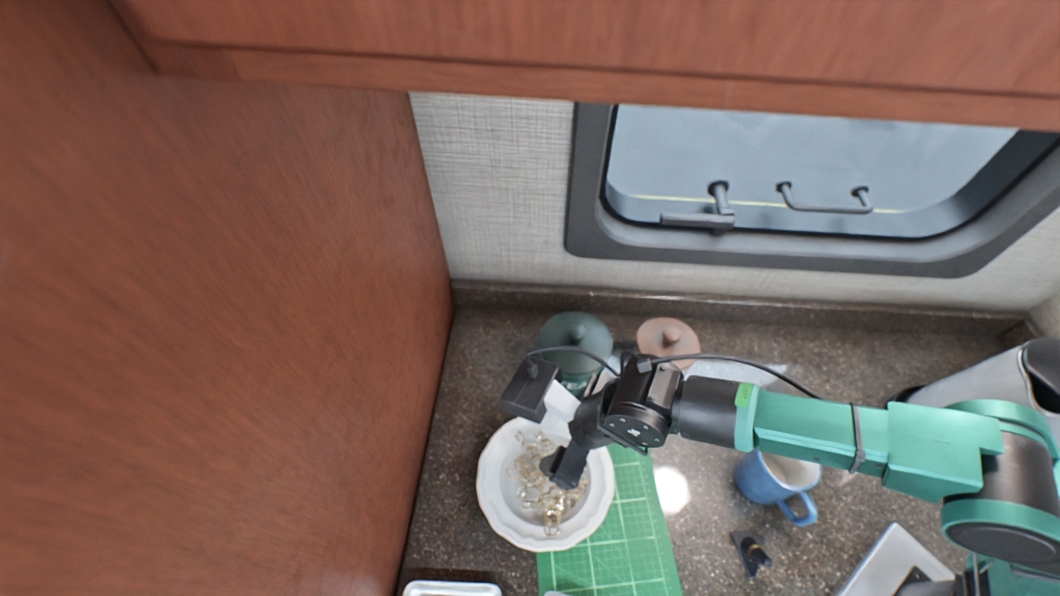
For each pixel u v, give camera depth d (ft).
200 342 0.745
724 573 1.935
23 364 0.495
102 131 0.566
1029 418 1.013
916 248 2.307
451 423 2.271
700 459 2.217
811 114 0.642
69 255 0.536
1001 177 2.060
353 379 1.346
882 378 2.523
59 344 0.530
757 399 1.220
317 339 1.122
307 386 1.088
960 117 0.637
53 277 0.520
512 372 2.451
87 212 0.553
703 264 2.355
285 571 1.038
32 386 0.505
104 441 0.591
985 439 0.986
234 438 0.841
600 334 2.285
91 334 0.567
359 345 1.374
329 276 1.165
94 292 0.567
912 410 1.073
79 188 0.543
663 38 0.507
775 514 2.082
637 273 2.480
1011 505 0.914
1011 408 1.030
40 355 0.511
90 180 0.555
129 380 0.622
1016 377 1.783
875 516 2.095
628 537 1.992
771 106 0.635
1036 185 1.945
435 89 0.635
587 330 2.291
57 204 0.520
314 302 1.098
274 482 0.975
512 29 0.505
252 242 0.860
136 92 0.608
